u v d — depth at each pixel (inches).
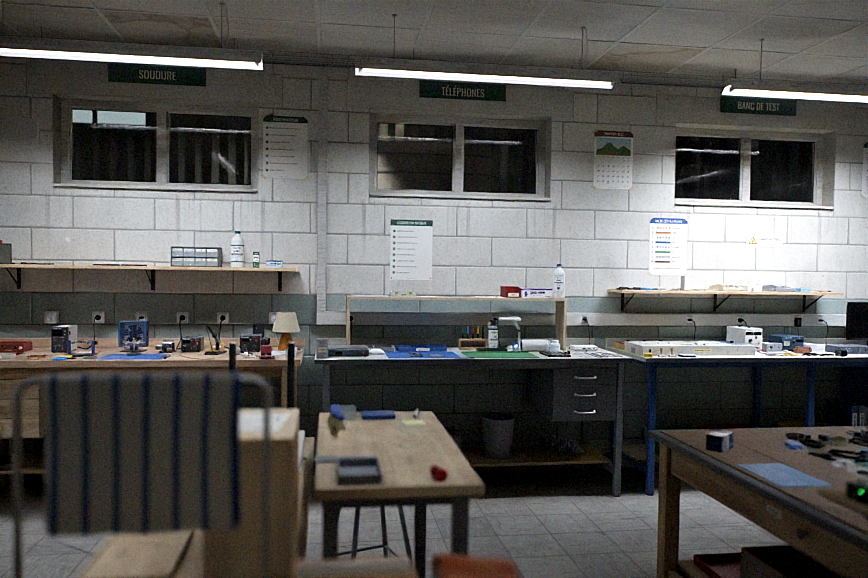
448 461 81.03
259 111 191.93
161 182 194.00
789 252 216.16
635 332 209.89
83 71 185.06
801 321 213.76
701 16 161.12
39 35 181.27
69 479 47.80
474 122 205.91
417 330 200.38
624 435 210.53
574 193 205.58
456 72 162.83
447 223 200.54
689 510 173.24
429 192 204.75
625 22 165.79
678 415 212.80
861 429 129.35
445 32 174.21
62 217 185.65
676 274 211.00
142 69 186.98
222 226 191.62
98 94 185.80
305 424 196.76
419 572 106.72
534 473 202.92
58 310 186.32
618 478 182.71
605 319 206.05
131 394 48.27
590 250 206.93
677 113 209.27
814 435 123.95
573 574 135.72
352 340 197.06
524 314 202.46
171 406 48.74
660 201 209.48
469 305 202.31
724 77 210.46
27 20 170.22
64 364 161.09
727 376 214.67
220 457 49.19
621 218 207.98
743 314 212.39
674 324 209.22
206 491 49.18
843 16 159.84
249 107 196.59
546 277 205.29
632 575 135.66
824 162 221.99
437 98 198.69
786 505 88.74
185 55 154.65
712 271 212.76
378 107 196.49
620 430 182.31
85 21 170.41
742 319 211.34
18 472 47.68
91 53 150.97
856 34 171.67
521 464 186.16
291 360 104.84
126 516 48.49
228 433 49.28
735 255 213.63
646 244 209.34
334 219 195.91
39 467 171.37
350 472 75.55
